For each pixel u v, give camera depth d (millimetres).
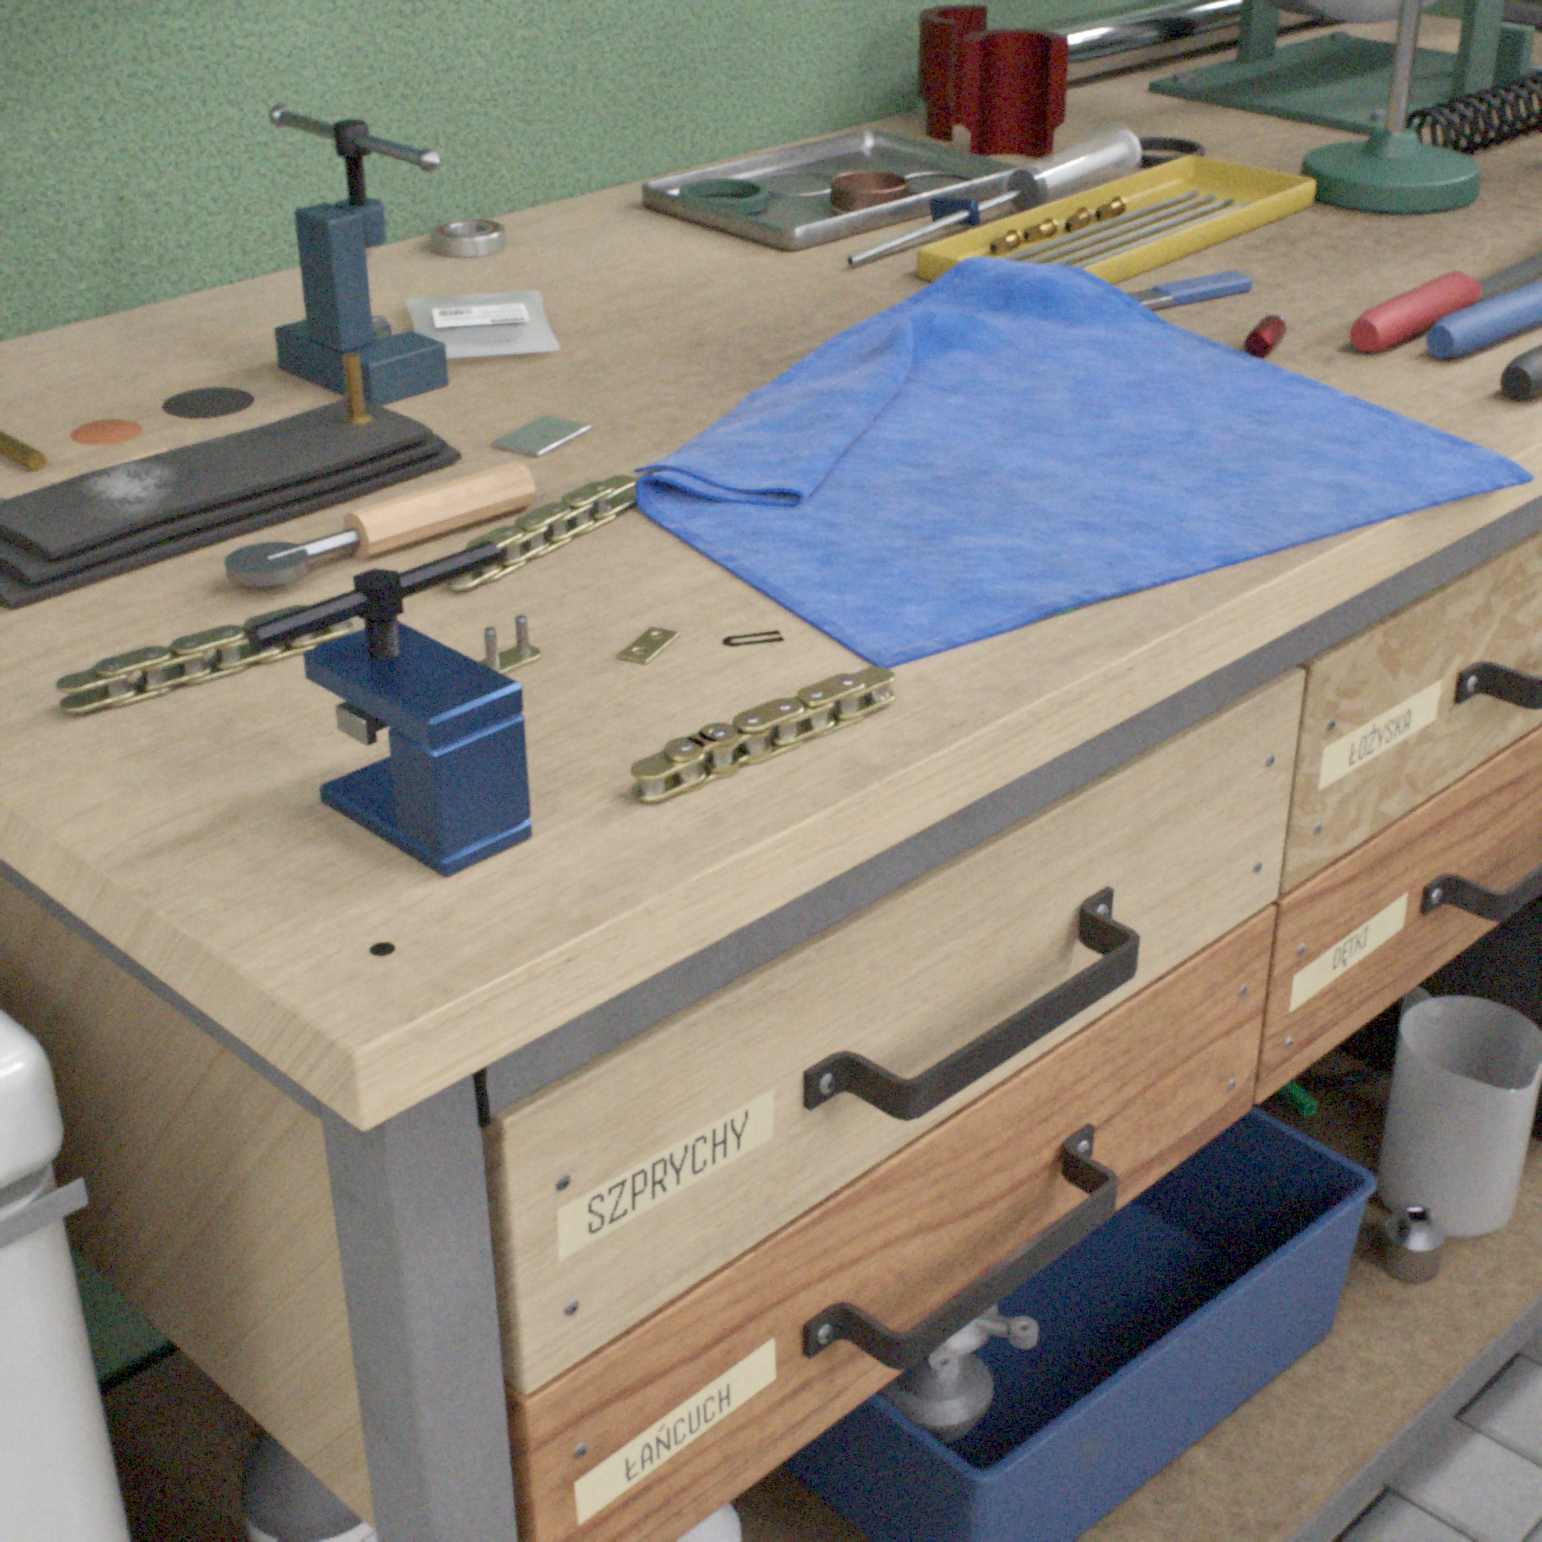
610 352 1251
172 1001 829
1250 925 1130
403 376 1180
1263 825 1102
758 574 987
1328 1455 1524
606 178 1549
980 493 1059
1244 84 1773
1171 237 1379
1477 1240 1711
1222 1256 1686
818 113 1671
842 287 1351
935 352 1236
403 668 777
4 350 1259
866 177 1511
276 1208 936
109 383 1211
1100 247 1392
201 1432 1548
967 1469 1331
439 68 1421
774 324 1291
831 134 1674
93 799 824
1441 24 2008
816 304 1323
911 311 1302
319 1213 906
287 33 1337
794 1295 951
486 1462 841
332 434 1077
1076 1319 1634
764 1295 935
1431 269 1376
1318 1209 1602
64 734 867
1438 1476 1718
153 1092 990
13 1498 864
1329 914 1190
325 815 813
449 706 752
